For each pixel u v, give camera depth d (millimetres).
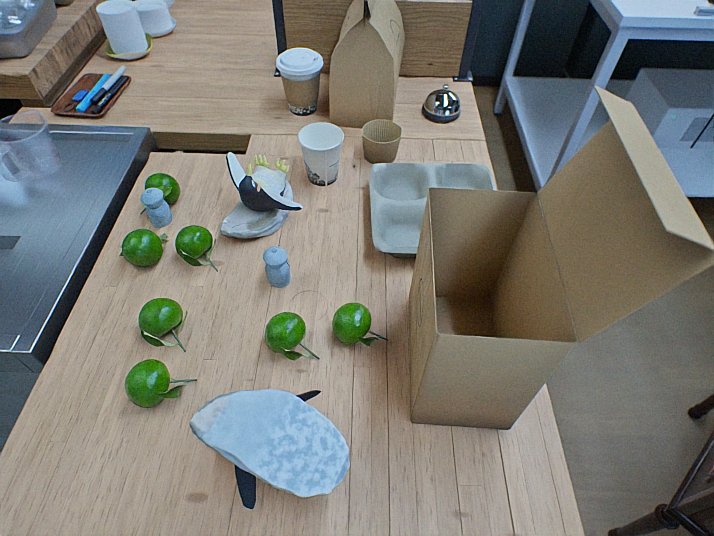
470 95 1065
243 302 692
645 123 2019
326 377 617
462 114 1015
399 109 1025
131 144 909
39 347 637
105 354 635
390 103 918
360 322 610
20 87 971
